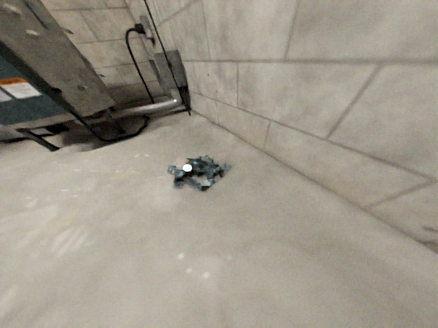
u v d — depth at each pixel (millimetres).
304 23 277
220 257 338
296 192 458
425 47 188
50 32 583
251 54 415
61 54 624
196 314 270
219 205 449
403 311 247
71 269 350
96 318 279
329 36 258
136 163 672
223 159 629
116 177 607
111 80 1365
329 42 262
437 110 207
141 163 667
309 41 286
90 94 752
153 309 281
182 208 454
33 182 638
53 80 615
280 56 349
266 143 588
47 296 314
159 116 1145
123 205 487
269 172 539
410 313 245
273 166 562
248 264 322
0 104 514
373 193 344
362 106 273
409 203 296
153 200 491
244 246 351
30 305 305
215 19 454
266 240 357
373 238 337
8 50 491
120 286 314
